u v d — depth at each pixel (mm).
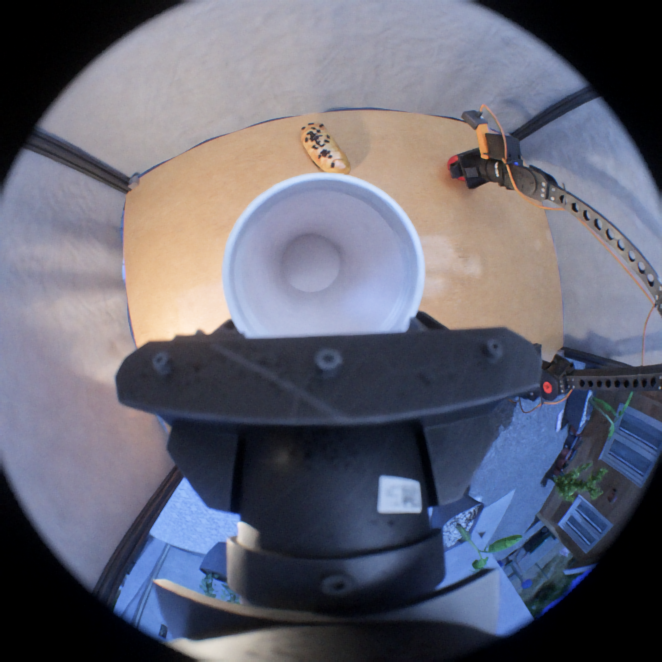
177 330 462
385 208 89
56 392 165
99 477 197
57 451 117
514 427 1415
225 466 56
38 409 104
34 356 122
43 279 150
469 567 887
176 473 420
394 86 318
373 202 92
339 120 421
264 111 370
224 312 465
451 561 1069
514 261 489
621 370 129
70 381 212
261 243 127
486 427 61
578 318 451
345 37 149
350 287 190
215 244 446
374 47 180
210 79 195
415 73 253
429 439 61
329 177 78
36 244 110
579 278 414
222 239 446
